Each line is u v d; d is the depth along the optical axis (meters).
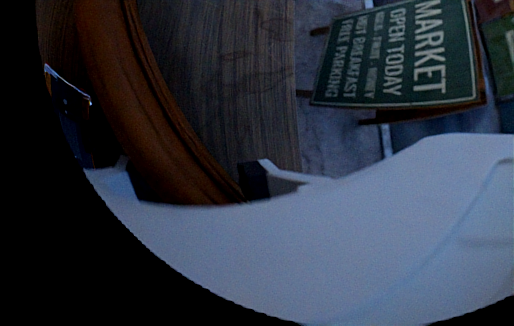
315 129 1.028
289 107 0.160
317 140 1.003
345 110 1.219
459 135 0.074
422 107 0.655
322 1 1.454
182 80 0.107
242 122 0.127
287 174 0.059
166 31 0.110
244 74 0.145
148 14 0.102
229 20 0.153
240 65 0.146
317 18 1.368
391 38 0.919
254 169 0.059
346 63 0.961
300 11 1.295
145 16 0.100
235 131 0.119
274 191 0.054
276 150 0.133
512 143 0.051
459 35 0.751
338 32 1.125
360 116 1.274
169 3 0.118
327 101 0.874
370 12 1.092
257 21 0.172
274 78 0.162
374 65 0.875
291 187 0.054
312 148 0.960
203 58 0.126
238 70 0.143
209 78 0.123
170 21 0.115
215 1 0.149
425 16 0.894
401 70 0.794
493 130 2.891
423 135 1.611
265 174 0.057
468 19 0.769
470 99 0.583
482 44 3.891
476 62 0.650
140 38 0.057
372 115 1.344
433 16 0.871
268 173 0.058
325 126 1.078
